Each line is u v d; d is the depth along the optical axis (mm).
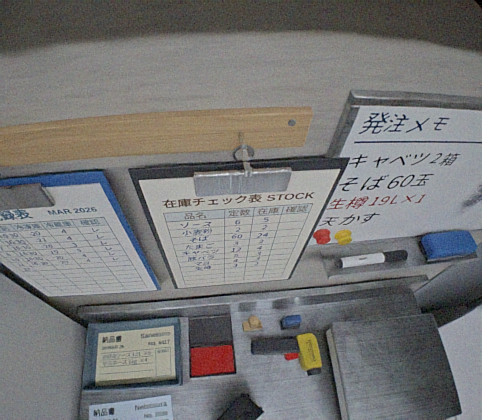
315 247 497
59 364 562
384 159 329
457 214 459
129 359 651
